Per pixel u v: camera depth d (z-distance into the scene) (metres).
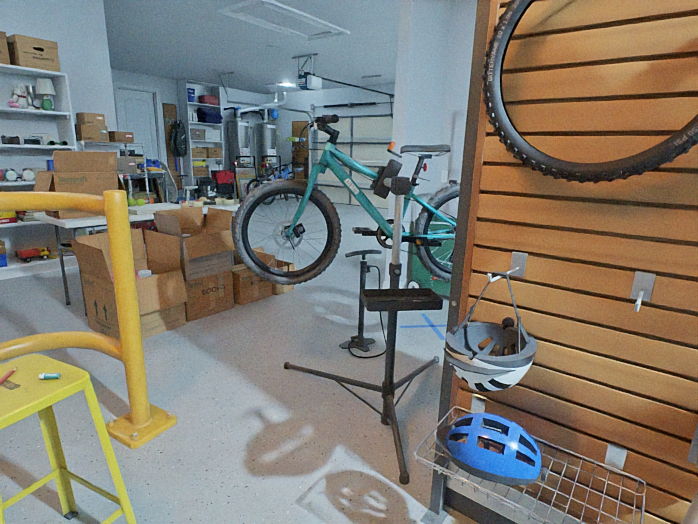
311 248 5.603
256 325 3.072
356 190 1.917
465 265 1.220
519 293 1.143
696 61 0.842
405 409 2.103
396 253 1.714
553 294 1.091
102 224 3.022
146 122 9.293
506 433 1.080
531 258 1.107
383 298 1.725
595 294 1.044
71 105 4.113
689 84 0.855
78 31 4.401
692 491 0.985
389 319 1.791
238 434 1.884
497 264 1.165
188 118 9.576
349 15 4.838
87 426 1.911
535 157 0.970
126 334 1.749
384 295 1.739
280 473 1.662
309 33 5.609
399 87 3.443
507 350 1.124
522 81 1.041
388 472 1.682
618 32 0.908
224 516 1.460
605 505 1.111
